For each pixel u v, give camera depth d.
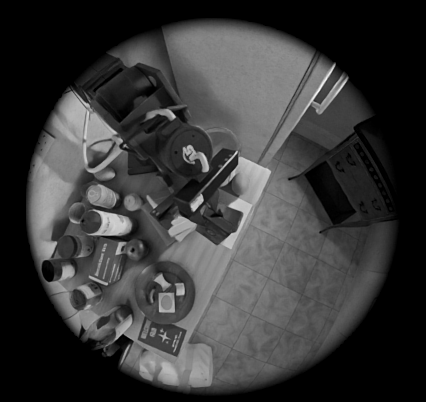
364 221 0.820
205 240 0.546
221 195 0.572
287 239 1.271
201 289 0.519
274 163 1.382
